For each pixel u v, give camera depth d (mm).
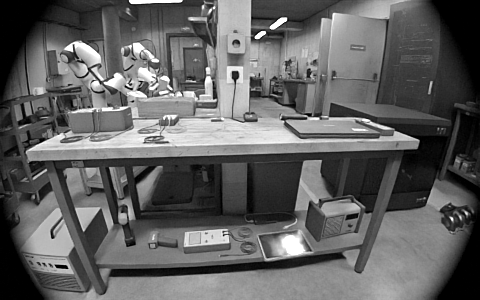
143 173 2276
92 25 5268
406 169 1881
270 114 5739
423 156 1510
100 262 948
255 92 9960
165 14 5441
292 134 839
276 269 1161
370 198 1571
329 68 3616
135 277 1079
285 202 1472
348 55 3538
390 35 2324
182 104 1149
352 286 1037
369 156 849
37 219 1446
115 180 1712
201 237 1088
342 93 3772
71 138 761
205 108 1438
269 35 8797
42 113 3663
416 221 1512
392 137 828
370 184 1564
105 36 4119
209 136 799
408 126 1377
